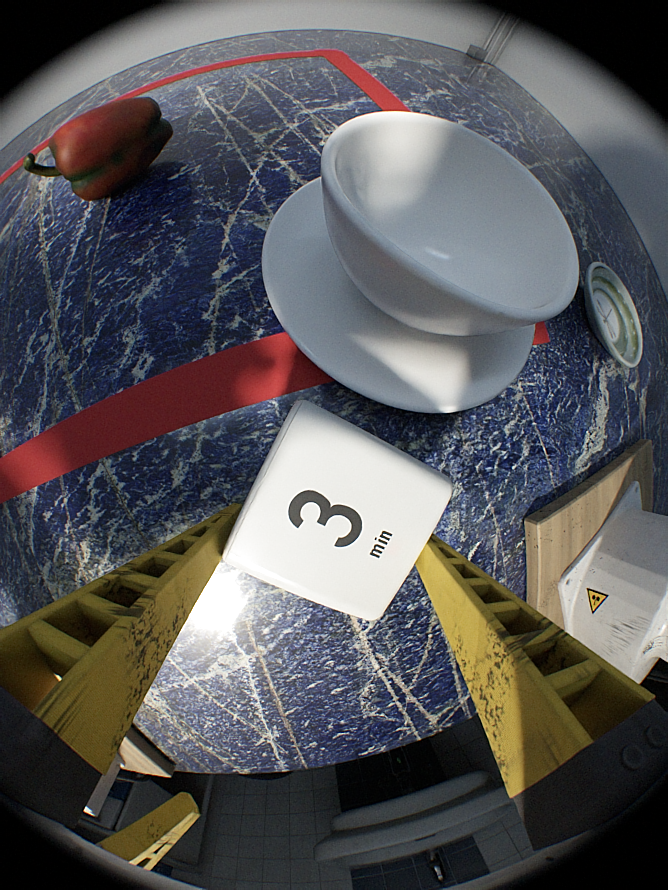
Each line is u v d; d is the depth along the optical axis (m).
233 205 0.127
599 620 0.112
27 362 0.121
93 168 0.078
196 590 0.064
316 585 0.082
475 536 0.150
